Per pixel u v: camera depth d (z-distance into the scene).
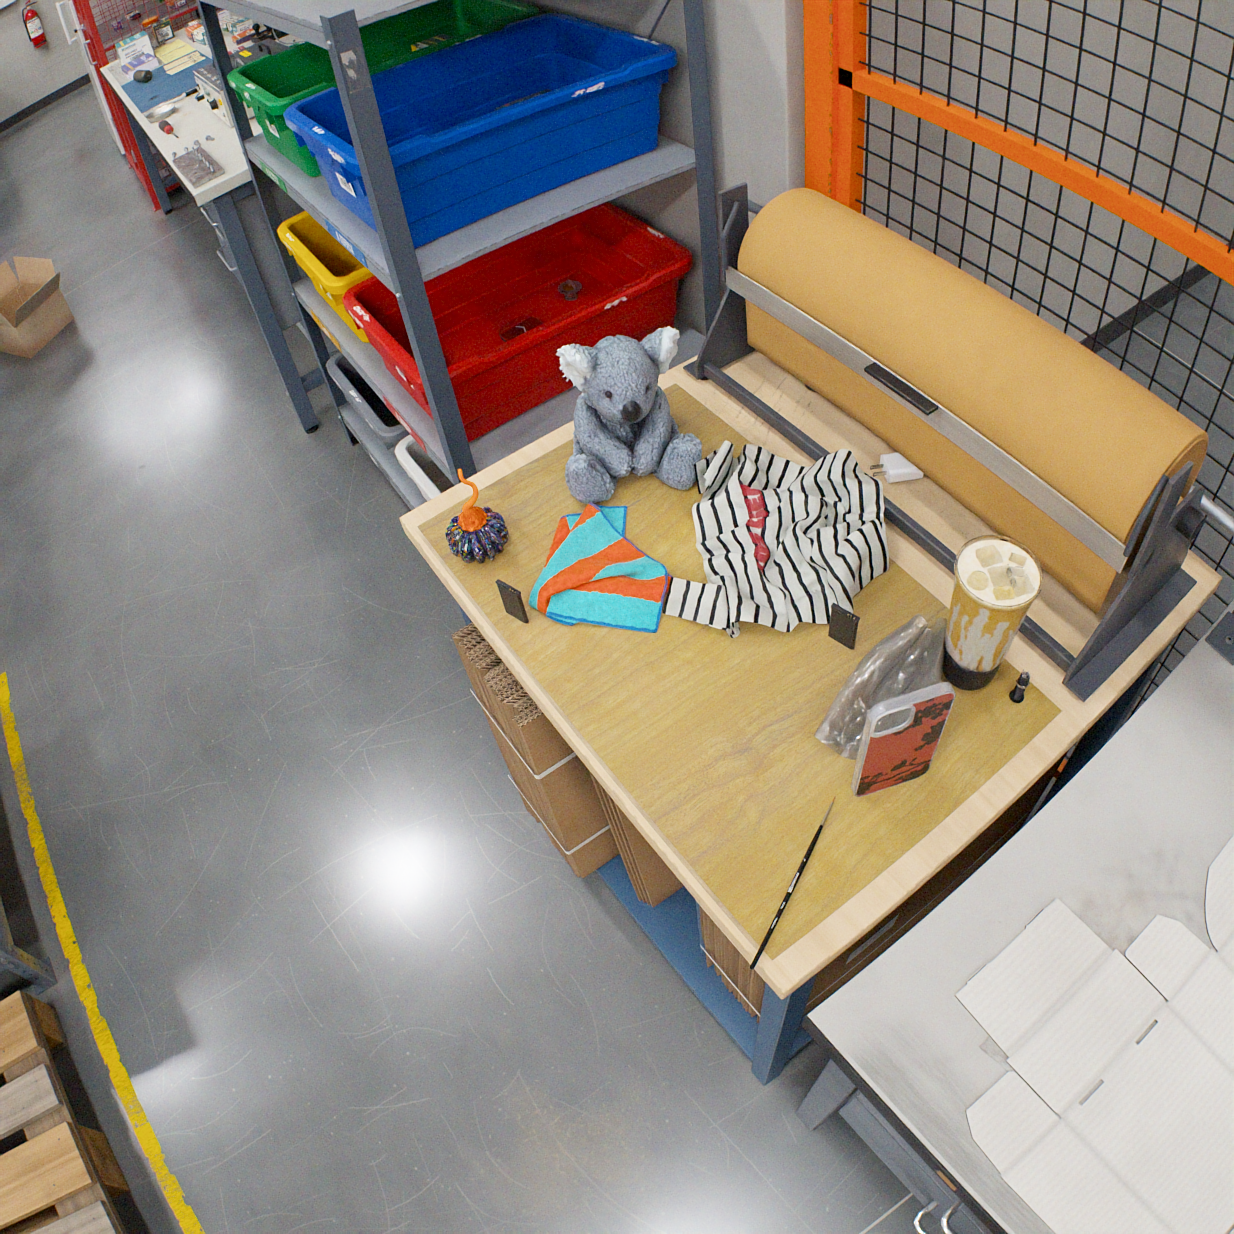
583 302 2.017
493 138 1.355
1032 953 0.789
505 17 1.644
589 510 1.159
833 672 1.008
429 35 1.924
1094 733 1.316
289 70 1.786
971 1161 0.677
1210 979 0.736
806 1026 0.800
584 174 1.521
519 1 1.780
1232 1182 0.601
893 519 1.106
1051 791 1.493
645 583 1.082
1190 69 0.771
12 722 2.168
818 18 1.170
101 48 3.276
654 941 1.591
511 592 1.049
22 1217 1.237
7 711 2.193
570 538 1.132
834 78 1.235
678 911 1.622
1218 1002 0.719
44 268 3.300
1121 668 0.970
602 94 1.410
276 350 2.471
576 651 1.056
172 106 2.507
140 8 3.802
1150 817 0.857
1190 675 0.952
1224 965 0.741
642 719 0.995
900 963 0.806
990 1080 0.723
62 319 3.415
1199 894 0.795
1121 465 0.834
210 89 2.252
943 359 0.969
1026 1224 0.629
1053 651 0.962
